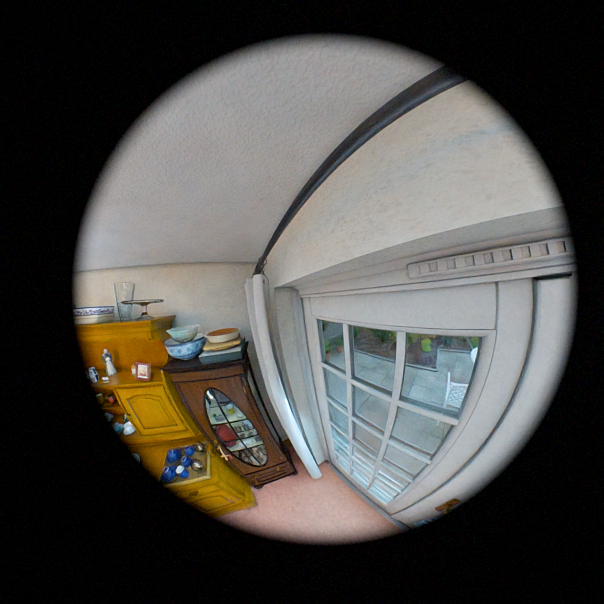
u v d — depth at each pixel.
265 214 0.399
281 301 0.657
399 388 0.260
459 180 0.060
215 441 0.280
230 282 0.832
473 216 0.062
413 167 0.097
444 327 0.181
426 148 0.073
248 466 0.307
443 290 0.184
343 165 0.191
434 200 0.091
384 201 0.143
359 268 0.312
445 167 0.066
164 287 0.463
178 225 0.257
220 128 0.073
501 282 0.089
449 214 0.082
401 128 0.082
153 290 0.398
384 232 0.153
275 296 0.637
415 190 0.105
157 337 0.308
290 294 0.698
